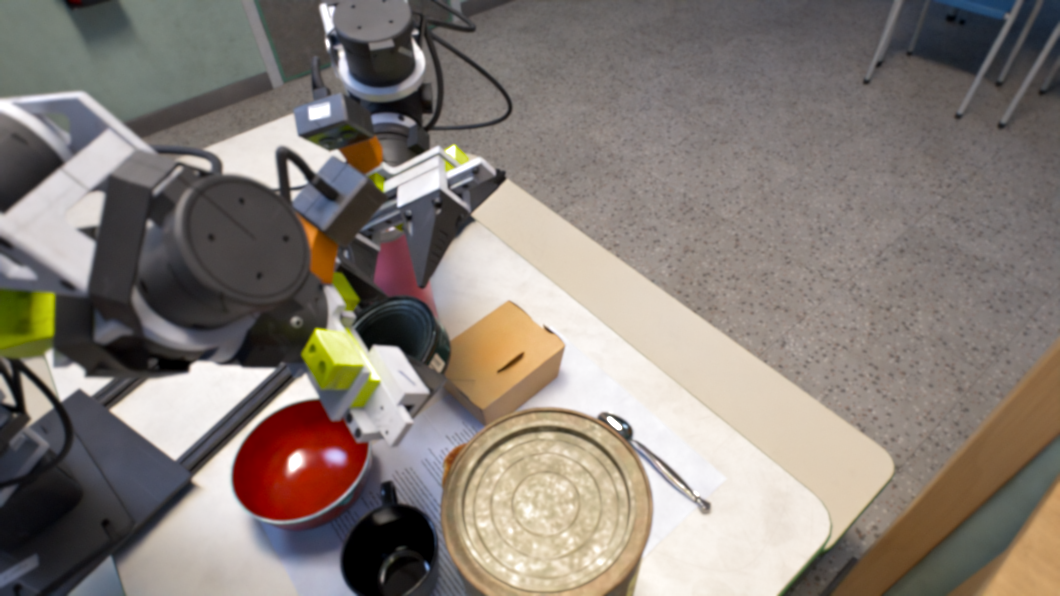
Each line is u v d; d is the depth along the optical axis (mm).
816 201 2034
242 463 656
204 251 252
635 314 1213
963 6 2169
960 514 764
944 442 1421
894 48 2737
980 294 1726
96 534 632
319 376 351
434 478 698
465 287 905
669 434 724
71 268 254
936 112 2369
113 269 253
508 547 425
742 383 1091
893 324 1666
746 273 1821
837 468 974
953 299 1718
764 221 1977
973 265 1804
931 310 1694
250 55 2594
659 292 1251
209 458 724
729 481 682
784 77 2601
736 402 1065
